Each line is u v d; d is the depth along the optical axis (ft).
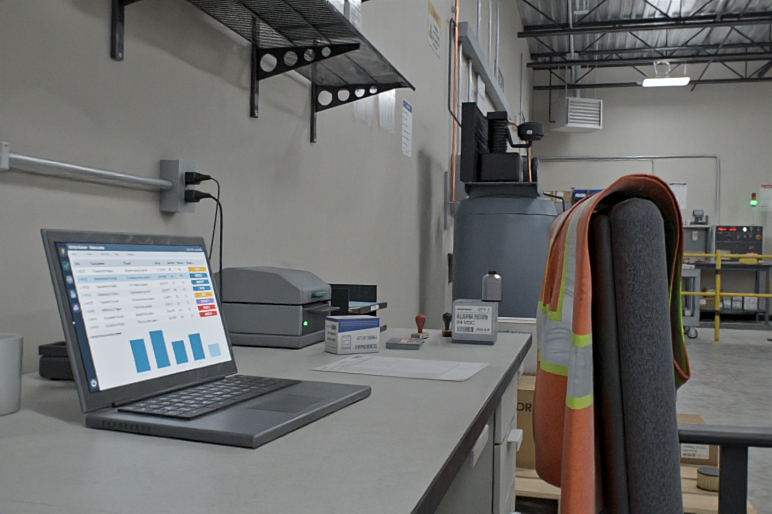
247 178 6.614
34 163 3.915
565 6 31.514
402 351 5.228
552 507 9.164
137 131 4.975
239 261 6.493
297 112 7.729
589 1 30.841
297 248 7.805
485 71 19.678
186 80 5.571
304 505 2.014
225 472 2.299
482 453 5.296
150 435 2.737
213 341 3.704
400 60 11.952
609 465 2.493
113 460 2.405
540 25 33.724
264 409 2.976
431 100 14.413
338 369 4.346
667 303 2.419
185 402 3.031
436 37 14.727
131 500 2.027
